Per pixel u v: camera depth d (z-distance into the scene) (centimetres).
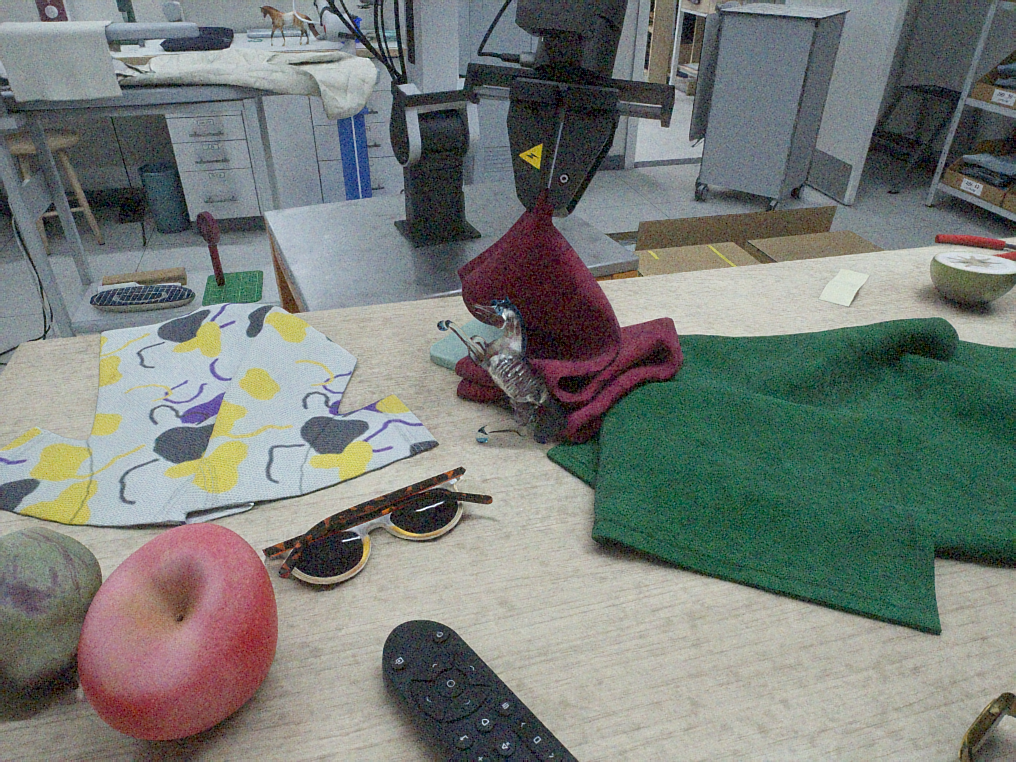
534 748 32.6
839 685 37.6
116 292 213.9
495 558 44.8
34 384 60.9
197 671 31.8
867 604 41.5
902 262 83.6
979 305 74.5
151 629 32.0
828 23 318.6
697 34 564.8
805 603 42.1
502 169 356.2
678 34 548.8
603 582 43.3
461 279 66.4
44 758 34.1
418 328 69.6
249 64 200.0
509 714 34.1
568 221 97.1
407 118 81.3
